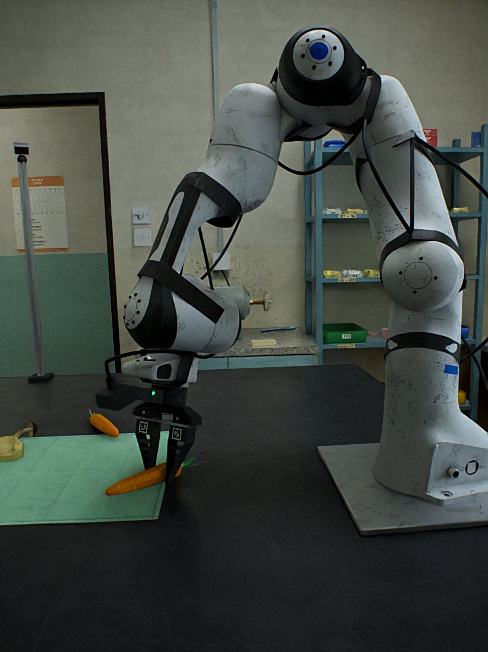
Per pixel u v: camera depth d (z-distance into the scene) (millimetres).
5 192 3587
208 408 1134
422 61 2192
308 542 593
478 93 2225
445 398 669
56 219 3634
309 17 2142
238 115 649
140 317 616
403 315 724
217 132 664
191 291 641
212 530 625
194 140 2209
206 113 2192
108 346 3808
